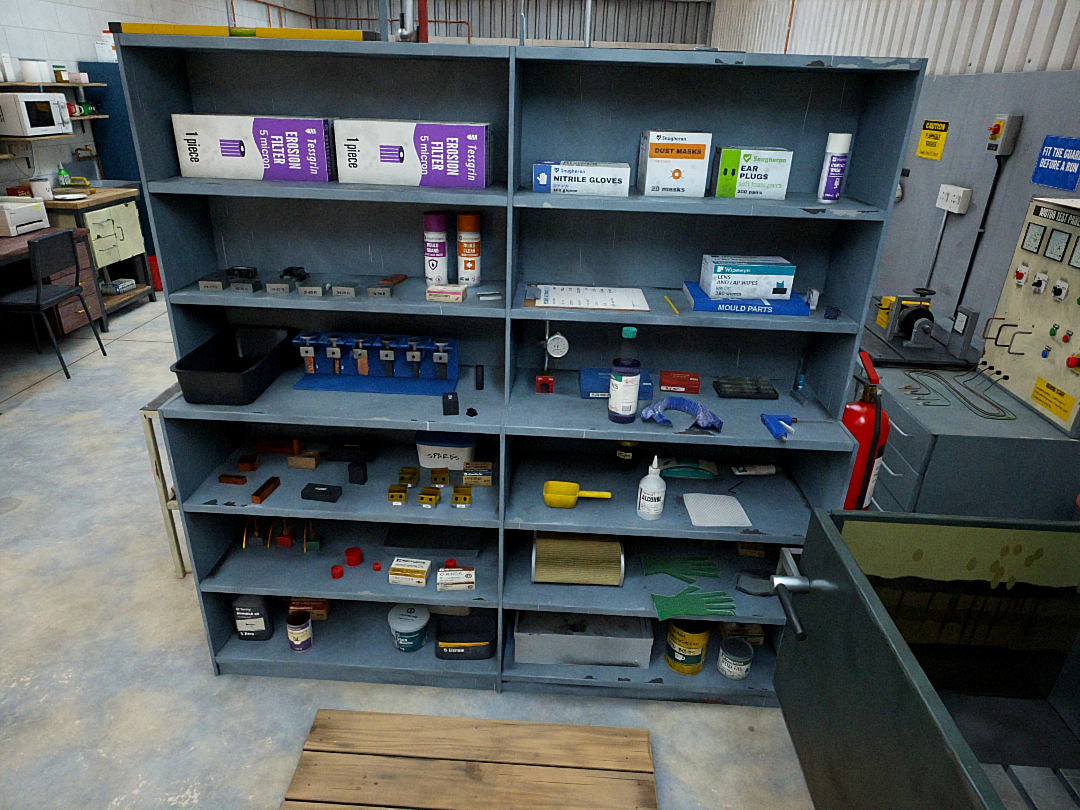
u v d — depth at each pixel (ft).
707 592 6.805
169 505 8.108
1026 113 10.209
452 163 5.708
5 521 9.528
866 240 5.682
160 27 5.080
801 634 3.289
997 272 10.704
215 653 7.087
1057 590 3.723
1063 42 9.653
